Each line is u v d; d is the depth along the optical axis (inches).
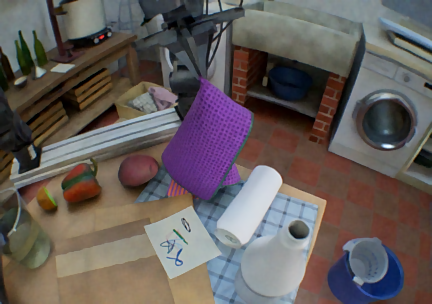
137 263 15.39
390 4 41.03
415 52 39.49
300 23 47.69
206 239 17.06
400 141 49.81
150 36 13.04
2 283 6.66
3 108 14.14
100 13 60.82
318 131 66.36
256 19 52.28
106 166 21.97
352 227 49.92
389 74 43.13
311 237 17.01
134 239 16.67
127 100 71.13
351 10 54.60
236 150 15.26
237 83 70.22
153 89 68.69
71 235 16.81
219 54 64.25
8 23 48.20
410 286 36.96
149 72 91.14
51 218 17.70
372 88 47.87
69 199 17.36
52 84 49.82
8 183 49.96
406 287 37.07
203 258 15.99
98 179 20.87
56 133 63.62
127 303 13.26
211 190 17.75
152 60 107.96
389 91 45.14
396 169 56.55
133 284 14.28
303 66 75.53
